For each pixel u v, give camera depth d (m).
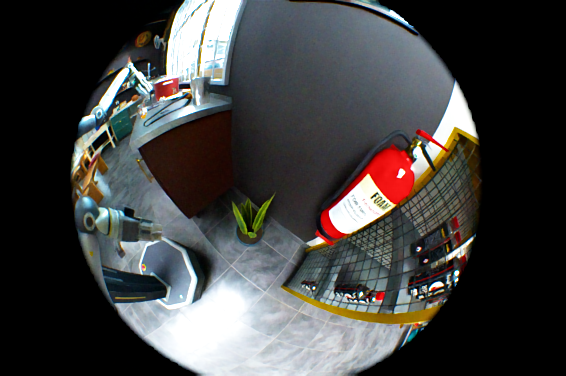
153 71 0.913
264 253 0.854
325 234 0.395
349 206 0.289
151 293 0.149
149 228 0.165
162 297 0.209
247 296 0.591
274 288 0.675
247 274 0.711
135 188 0.759
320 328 0.422
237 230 0.769
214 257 0.726
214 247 0.778
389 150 0.186
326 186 0.486
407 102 0.131
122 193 0.614
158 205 0.799
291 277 0.757
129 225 0.099
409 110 0.139
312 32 0.147
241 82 0.419
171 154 0.408
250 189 0.929
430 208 0.171
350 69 0.187
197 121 0.436
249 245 0.718
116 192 0.554
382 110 0.204
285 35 0.190
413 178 0.142
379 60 0.110
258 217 0.657
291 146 0.485
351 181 0.294
